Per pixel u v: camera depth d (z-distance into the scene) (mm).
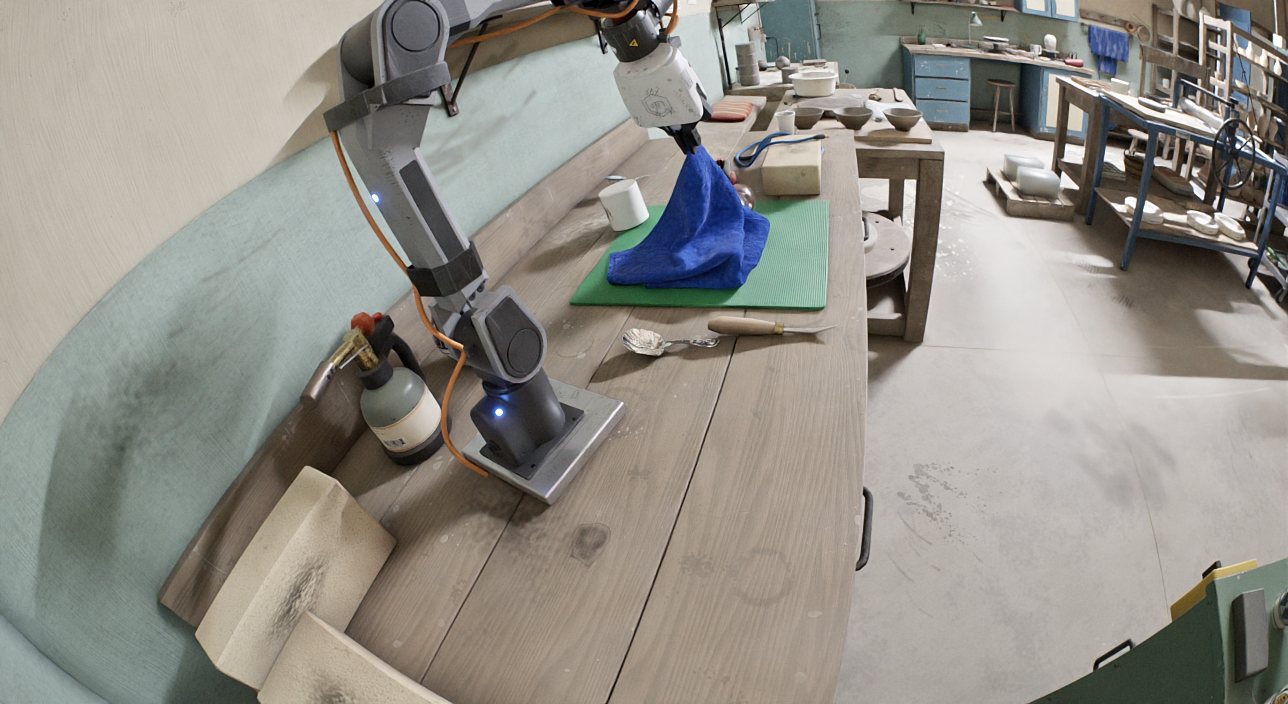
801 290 649
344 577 355
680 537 399
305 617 294
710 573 366
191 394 350
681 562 379
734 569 365
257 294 435
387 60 249
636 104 590
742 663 299
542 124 967
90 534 190
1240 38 1427
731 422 495
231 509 374
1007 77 3572
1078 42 2973
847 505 390
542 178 990
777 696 273
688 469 457
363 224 584
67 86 133
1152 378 1240
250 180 408
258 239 429
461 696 295
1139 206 1539
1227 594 187
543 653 326
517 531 428
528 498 459
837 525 377
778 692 275
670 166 1193
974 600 934
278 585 283
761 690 279
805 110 1553
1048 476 1130
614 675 306
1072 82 2063
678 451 477
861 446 436
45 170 137
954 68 3319
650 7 490
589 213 1031
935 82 3469
